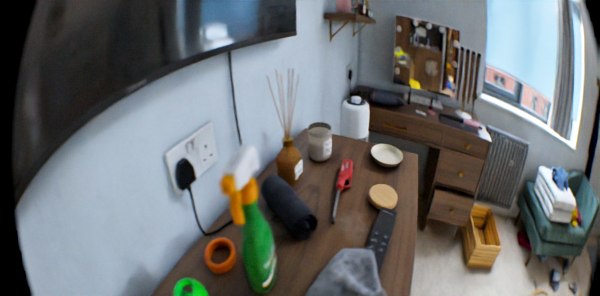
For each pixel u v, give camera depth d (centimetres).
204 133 45.4
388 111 132.3
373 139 196.1
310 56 91.8
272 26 54.7
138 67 23.3
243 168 27.2
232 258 40.1
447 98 149.2
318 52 98.9
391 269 39.0
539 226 79.6
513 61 103.8
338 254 39.6
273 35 56.1
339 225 49.9
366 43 167.2
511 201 126.4
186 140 40.7
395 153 72.7
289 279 38.8
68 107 11.5
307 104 96.8
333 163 70.7
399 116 129.8
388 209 50.2
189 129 41.9
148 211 33.1
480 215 137.9
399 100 131.5
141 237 31.2
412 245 43.0
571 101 50.8
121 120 25.3
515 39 95.3
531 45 84.3
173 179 38.4
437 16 129.4
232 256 40.3
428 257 133.2
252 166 30.5
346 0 93.4
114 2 15.3
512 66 106.1
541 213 80.7
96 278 18.6
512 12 87.7
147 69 25.1
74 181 15.6
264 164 72.6
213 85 46.4
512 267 97.9
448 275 116.9
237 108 56.0
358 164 69.8
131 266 28.1
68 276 11.1
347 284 33.7
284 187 52.1
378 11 151.9
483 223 138.3
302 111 93.2
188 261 39.8
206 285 35.9
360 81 182.3
